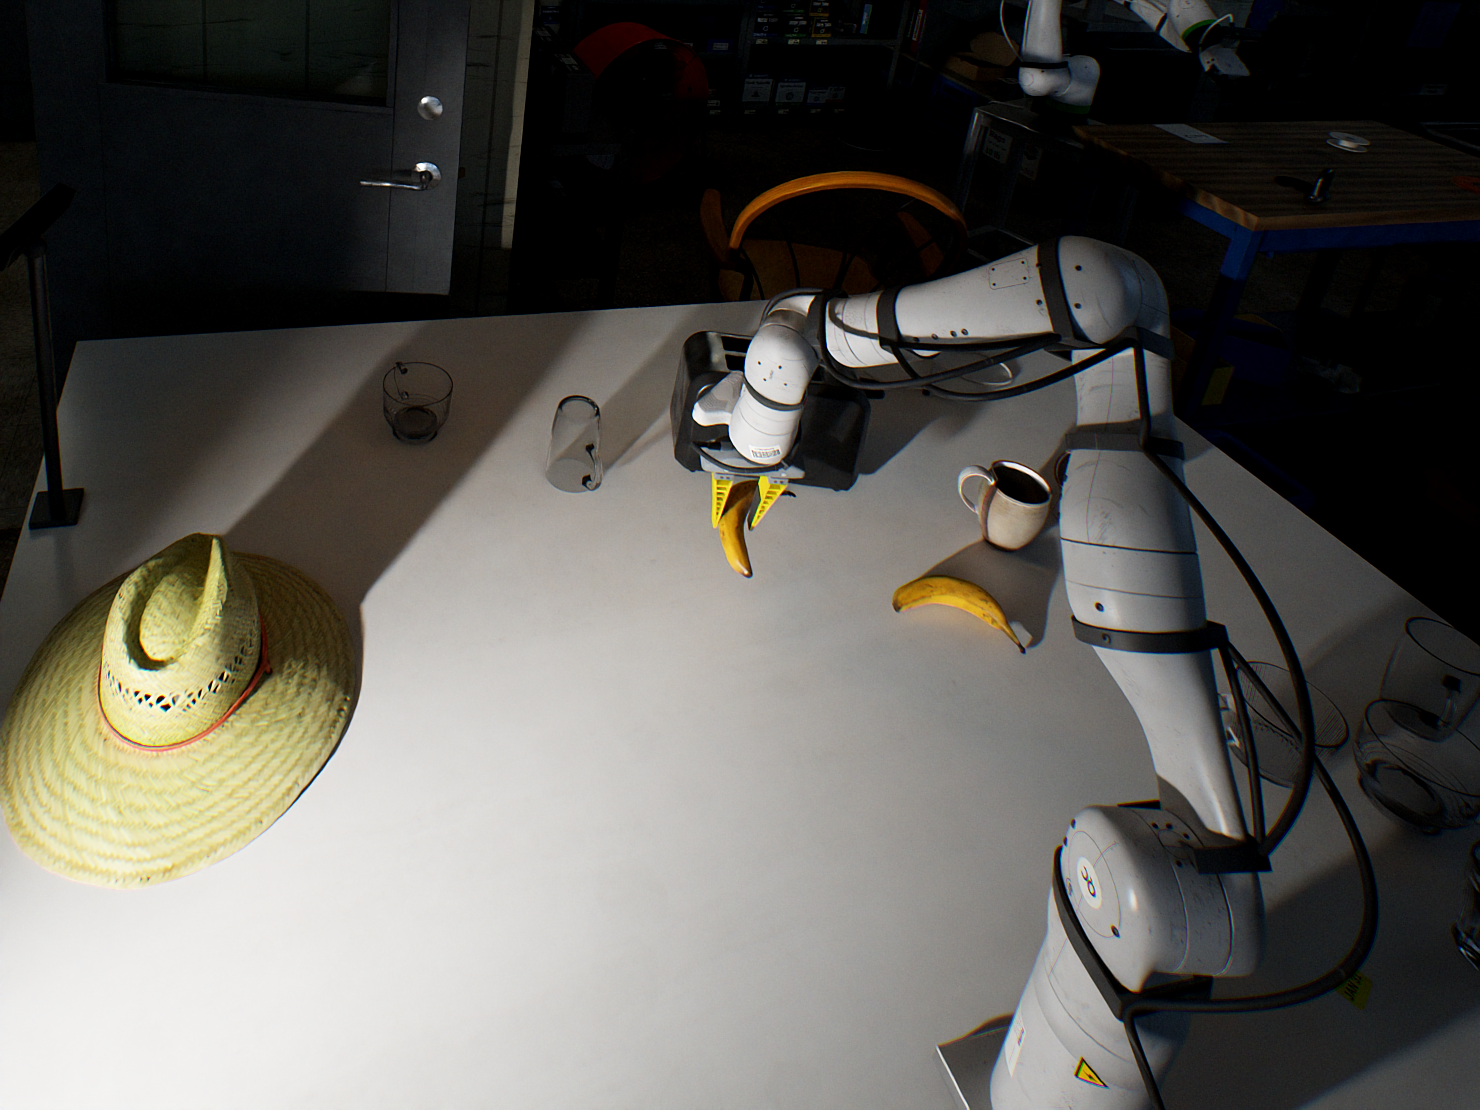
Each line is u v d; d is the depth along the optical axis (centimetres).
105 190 193.5
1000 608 127.7
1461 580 221.7
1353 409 269.5
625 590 128.9
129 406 155.4
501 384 168.1
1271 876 101.0
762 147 486.9
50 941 87.4
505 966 88.3
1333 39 641.0
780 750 109.7
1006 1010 88.1
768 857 98.9
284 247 196.3
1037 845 102.1
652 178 409.7
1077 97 337.3
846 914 94.5
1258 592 64.2
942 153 498.3
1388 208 251.7
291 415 156.4
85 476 140.5
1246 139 294.4
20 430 257.0
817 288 106.2
